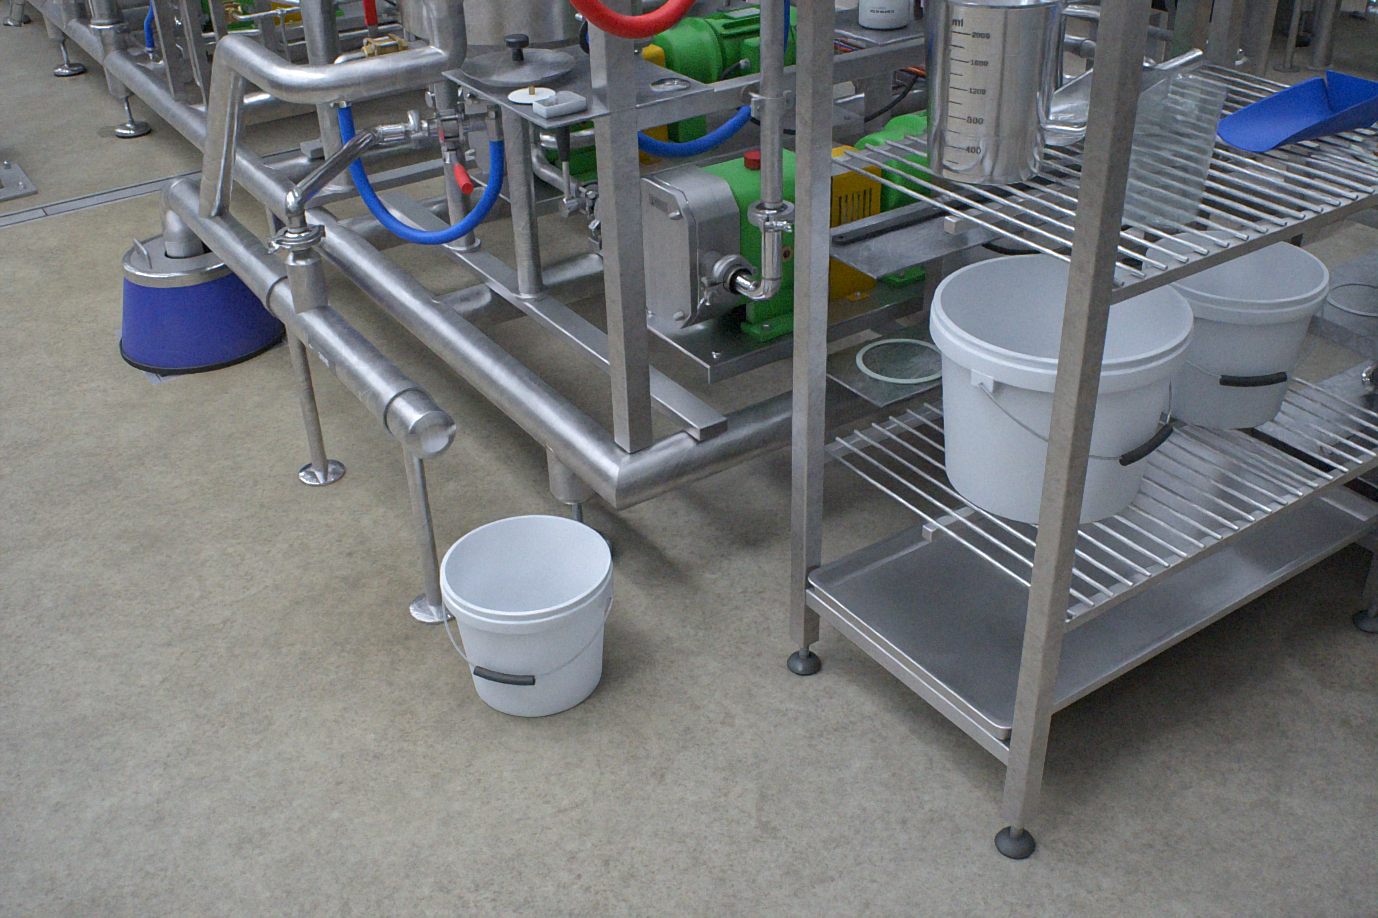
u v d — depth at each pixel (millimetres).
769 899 1574
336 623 2026
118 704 1884
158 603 2077
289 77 1835
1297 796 1684
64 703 1888
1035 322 1727
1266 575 1819
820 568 1816
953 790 1711
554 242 3218
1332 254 3056
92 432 2522
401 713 1857
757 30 2788
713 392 2588
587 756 1779
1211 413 1758
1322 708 1815
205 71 3253
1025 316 1723
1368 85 1568
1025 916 1543
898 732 1801
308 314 2071
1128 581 1503
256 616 2044
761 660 1931
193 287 2666
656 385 2043
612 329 1844
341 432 2498
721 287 1940
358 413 2556
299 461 2416
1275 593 2027
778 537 2184
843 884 1590
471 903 1580
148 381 2686
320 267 2064
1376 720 1793
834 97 4102
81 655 1976
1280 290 1814
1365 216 1841
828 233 1581
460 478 2355
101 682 1924
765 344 2080
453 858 1638
